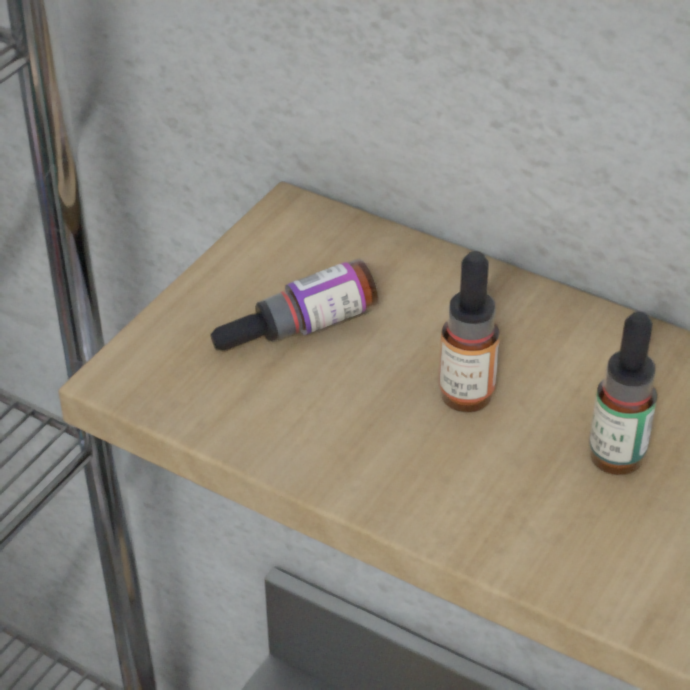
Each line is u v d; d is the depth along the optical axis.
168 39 0.852
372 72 0.786
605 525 0.672
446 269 0.804
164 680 1.321
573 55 0.713
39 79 0.751
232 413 0.725
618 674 0.634
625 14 0.684
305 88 0.818
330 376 0.744
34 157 0.788
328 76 0.804
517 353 0.755
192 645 1.254
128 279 1.004
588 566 0.655
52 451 1.190
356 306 0.757
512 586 0.647
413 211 0.829
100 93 0.910
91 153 0.947
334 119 0.820
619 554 0.659
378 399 0.732
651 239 0.753
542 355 0.754
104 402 0.731
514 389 0.736
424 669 1.056
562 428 0.717
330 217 0.837
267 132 0.853
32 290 1.072
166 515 1.154
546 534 0.668
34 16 0.728
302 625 1.107
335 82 0.804
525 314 0.777
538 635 0.647
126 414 0.725
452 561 0.658
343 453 0.706
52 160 0.784
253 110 0.849
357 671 1.105
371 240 0.822
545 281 0.796
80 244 0.826
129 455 1.131
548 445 0.708
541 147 0.756
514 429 0.716
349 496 0.686
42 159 0.785
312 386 0.739
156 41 0.858
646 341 0.649
